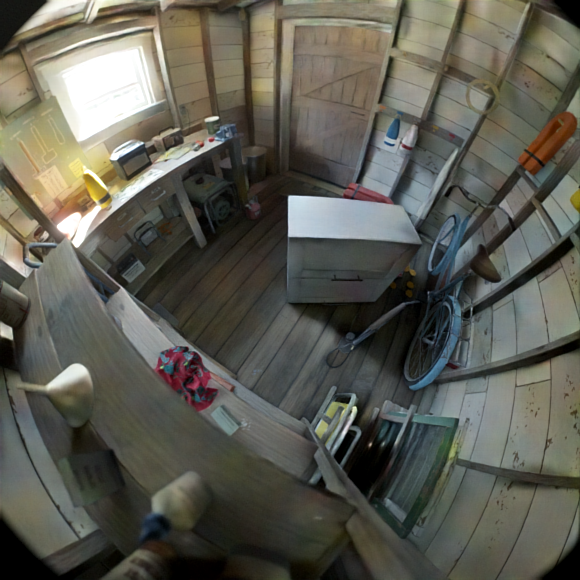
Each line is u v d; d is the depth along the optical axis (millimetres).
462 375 961
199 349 1284
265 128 2092
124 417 210
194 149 1185
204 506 139
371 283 1351
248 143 2348
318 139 2070
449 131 1115
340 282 1325
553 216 605
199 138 1392
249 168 2249
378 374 1331
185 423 227
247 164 2200
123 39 412
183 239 1593
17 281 368
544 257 605
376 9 562
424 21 521
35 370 193
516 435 420
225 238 1907
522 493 213
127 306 689
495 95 650
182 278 1638
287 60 1318
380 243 978
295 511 172
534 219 788
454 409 921
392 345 1452
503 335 832
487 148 1050
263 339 1425
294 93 1698
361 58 1095
